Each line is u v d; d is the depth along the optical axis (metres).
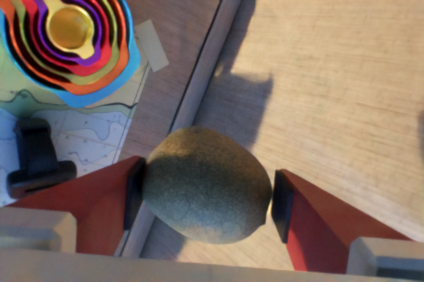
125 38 0.373
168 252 0.450
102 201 0.117
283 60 0.398
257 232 0.362
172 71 0.455
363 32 0.337
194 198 0.156
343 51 0.347
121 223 0.151
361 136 0.311
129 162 0.168
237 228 0.159
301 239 0.139
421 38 0.297
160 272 0.069
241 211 0.157
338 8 0.364
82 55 0.358
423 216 0.262
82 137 0.424
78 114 0.417
